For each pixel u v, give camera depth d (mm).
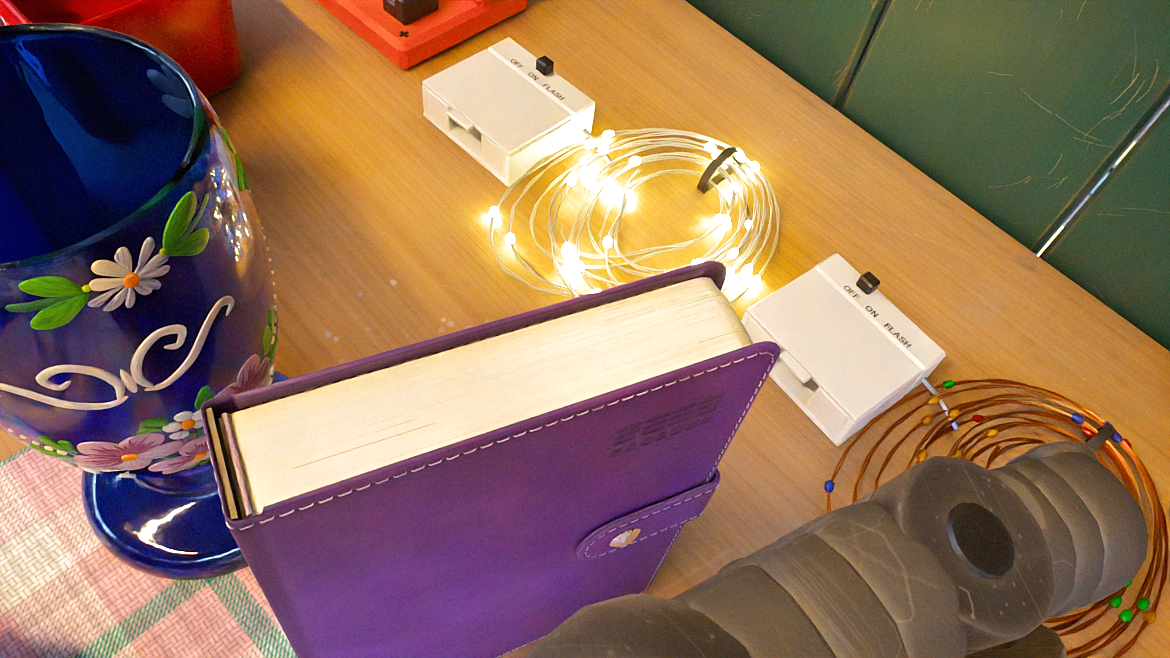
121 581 259
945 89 383
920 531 74
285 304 326
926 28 375
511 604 219
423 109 396
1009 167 379
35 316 150
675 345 159
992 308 366
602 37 442
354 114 389
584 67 427
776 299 328
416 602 186
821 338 320
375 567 160
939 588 70
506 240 356
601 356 155
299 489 132
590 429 153
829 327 323
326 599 162
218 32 359
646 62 435
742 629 63
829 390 306
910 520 74
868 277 331
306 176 364
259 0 428
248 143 371
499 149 361
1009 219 393
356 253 343
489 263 348
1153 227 344
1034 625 73
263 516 127
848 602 67
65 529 266
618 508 195
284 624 163
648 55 438
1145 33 311
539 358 153
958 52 369
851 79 425
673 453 182
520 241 357
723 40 453
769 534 294
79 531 266
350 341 319
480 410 145
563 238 360
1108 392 347
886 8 386
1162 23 305
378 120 388
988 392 340
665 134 388
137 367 170
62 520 267
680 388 156
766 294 356
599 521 197
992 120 374
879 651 65
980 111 376
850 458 315
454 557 174
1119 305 373
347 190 362
